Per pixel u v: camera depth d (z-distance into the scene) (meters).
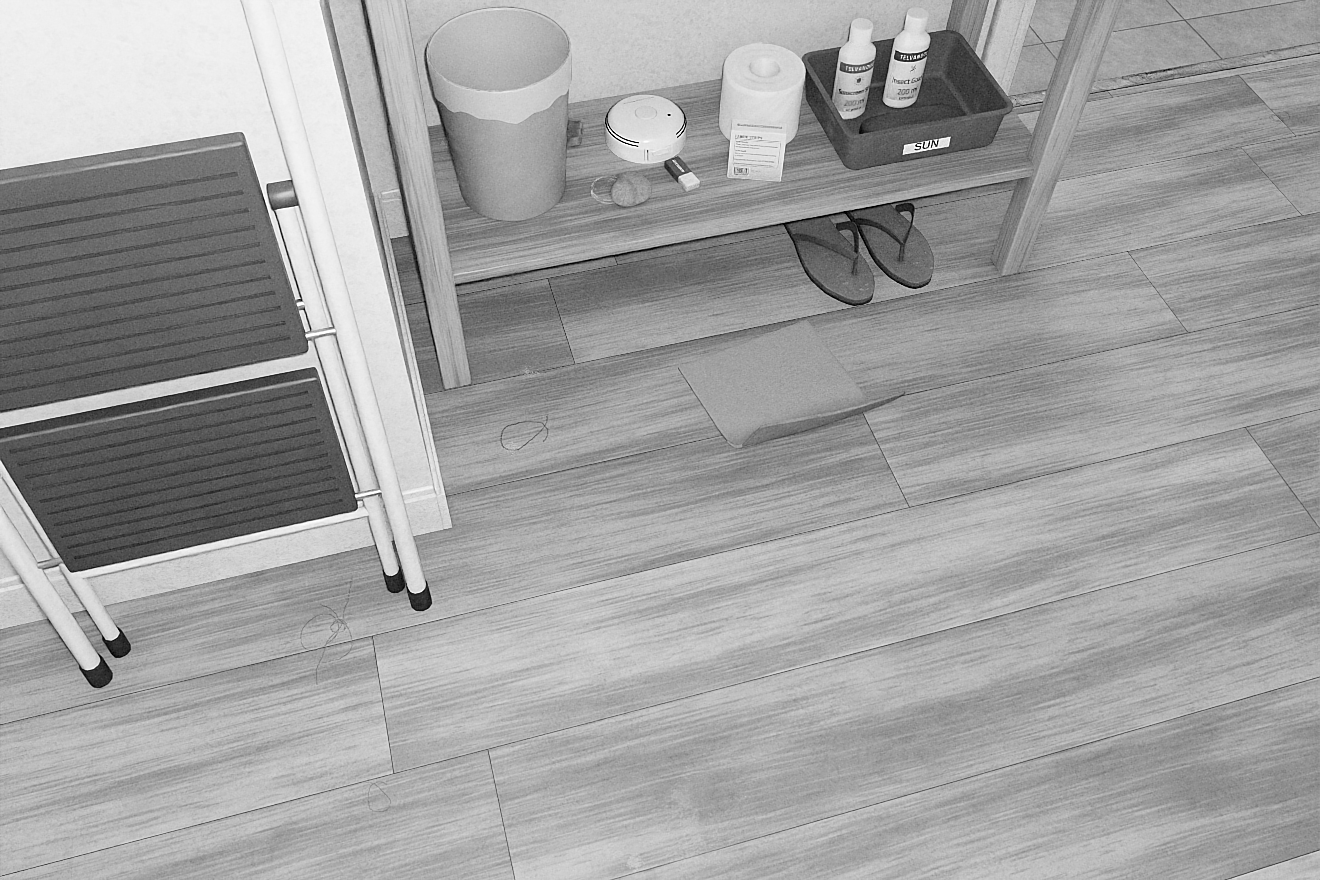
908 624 1.453
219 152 0.961
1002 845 1.290
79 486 1.163
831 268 1.807
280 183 1.021
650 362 1.705
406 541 1.356
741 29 1.742
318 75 0.982
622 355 1.712
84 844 1.275
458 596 1.467
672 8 1.681
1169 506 1.567
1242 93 2.115
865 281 1.792
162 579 1.441
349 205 1.095
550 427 1.630
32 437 1.107
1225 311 1.786
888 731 1.368
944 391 1.681
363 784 1.320
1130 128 2.049
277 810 1.300
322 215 1.031
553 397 1.663
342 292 1.093
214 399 1.136
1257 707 1.394
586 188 1.620
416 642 1.428
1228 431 1.646
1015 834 1.298
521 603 1.462
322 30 0.951
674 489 1.570
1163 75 2.139
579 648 1.426
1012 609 1.469
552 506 1.551
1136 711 1.389
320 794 1.312
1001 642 1.441
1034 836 1.297
